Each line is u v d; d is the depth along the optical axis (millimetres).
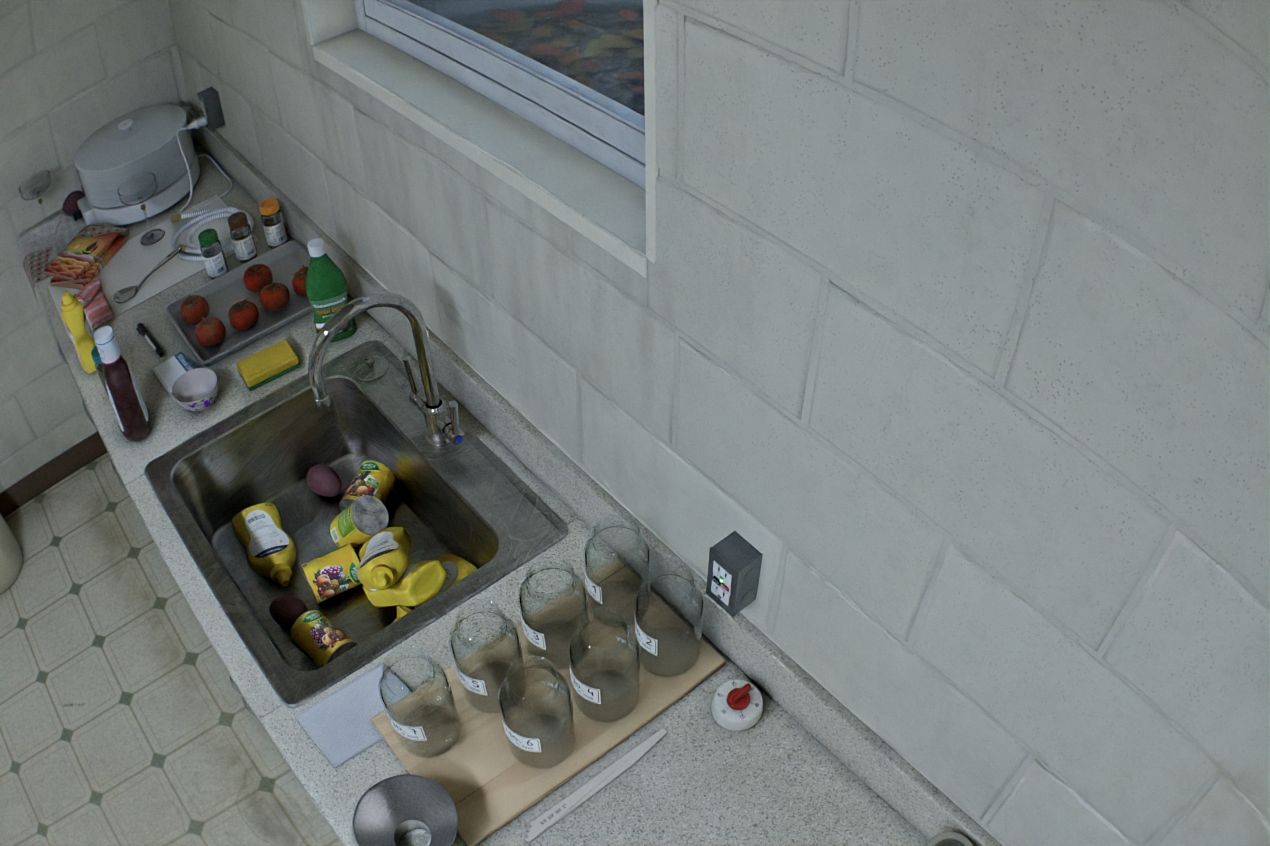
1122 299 669
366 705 1428
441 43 1497
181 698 2438
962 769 1135
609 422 1449
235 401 1887
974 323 811
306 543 1898
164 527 1672
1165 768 824
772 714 1405
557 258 1338
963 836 1151
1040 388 782
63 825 2132
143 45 2383
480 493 1707
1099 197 643
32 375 2709
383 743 1387
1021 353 782
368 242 1899
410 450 1811
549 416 1607
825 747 1363
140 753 2314
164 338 2034
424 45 1542
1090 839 971
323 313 1942
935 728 1144
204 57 2275
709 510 1339
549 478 1688
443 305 1742
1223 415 628
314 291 1898
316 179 1978
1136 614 792
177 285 2164
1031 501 850
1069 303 715
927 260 821
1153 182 594
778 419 1114
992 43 651
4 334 2560
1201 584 710
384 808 1260
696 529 1395
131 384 1744
